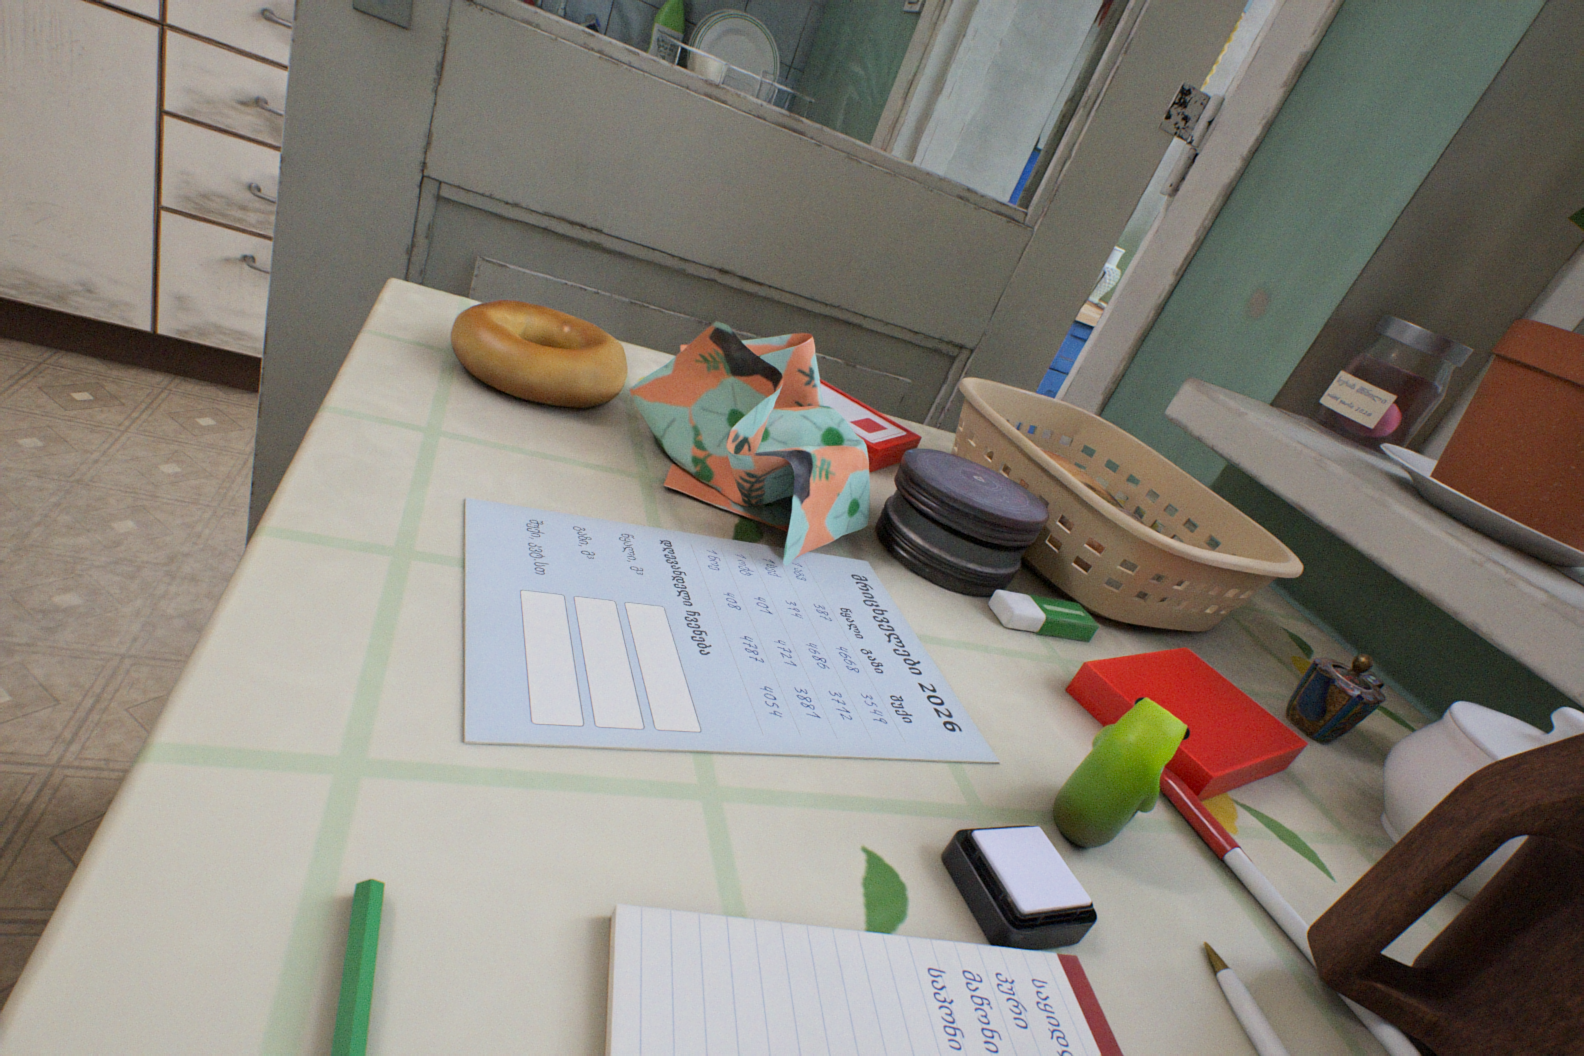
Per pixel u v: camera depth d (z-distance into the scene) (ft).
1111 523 1.571
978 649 1.407
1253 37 7.970
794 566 1.413
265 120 5.035
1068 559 1.663
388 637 0.938
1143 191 2.984
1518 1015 0.871
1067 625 1.542
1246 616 2.029
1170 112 2.839
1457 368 2.561
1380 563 1.783
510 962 0.679
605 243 2.610
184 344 5.733
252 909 0.642
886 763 1.066
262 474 2.708
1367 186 2.321
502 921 0.706
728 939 0.747
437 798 0.785
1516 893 0.922
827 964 0.761
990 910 0.879
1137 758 0.987
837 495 1.457
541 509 1.277
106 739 3.380
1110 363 3.058
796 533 1.365
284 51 4.880
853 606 1.370
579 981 0.686
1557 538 1.775
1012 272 3.022
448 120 2.317
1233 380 2.601
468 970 0.662
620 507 1.378
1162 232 2.946
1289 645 1.965
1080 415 2.232
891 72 5.483
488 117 2.338
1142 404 2.927
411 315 1.745
